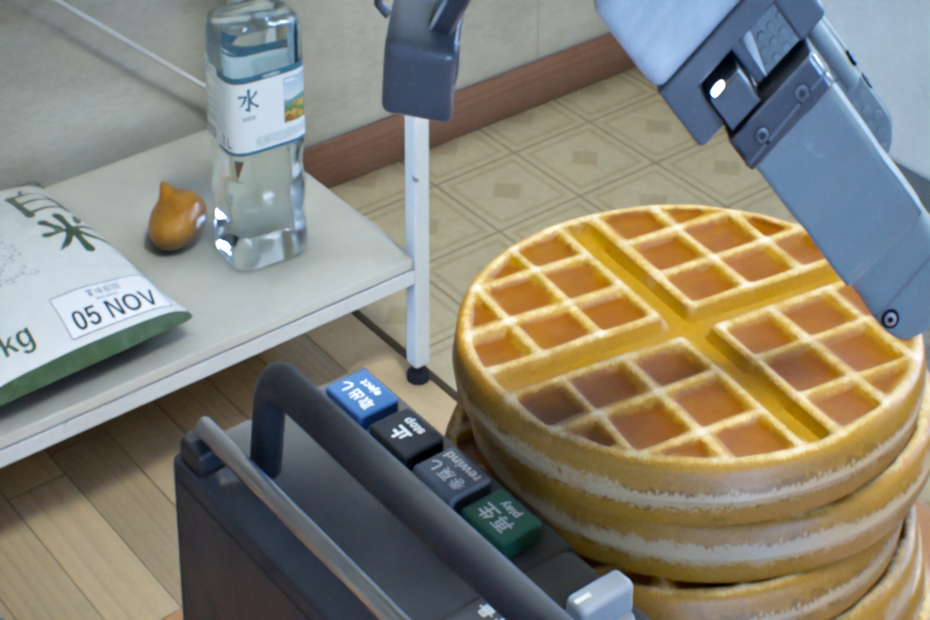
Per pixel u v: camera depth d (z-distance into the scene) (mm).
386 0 2756
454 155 2871
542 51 2983
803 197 563
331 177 2780
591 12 3025
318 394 618
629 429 654
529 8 2938
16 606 2045
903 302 580
